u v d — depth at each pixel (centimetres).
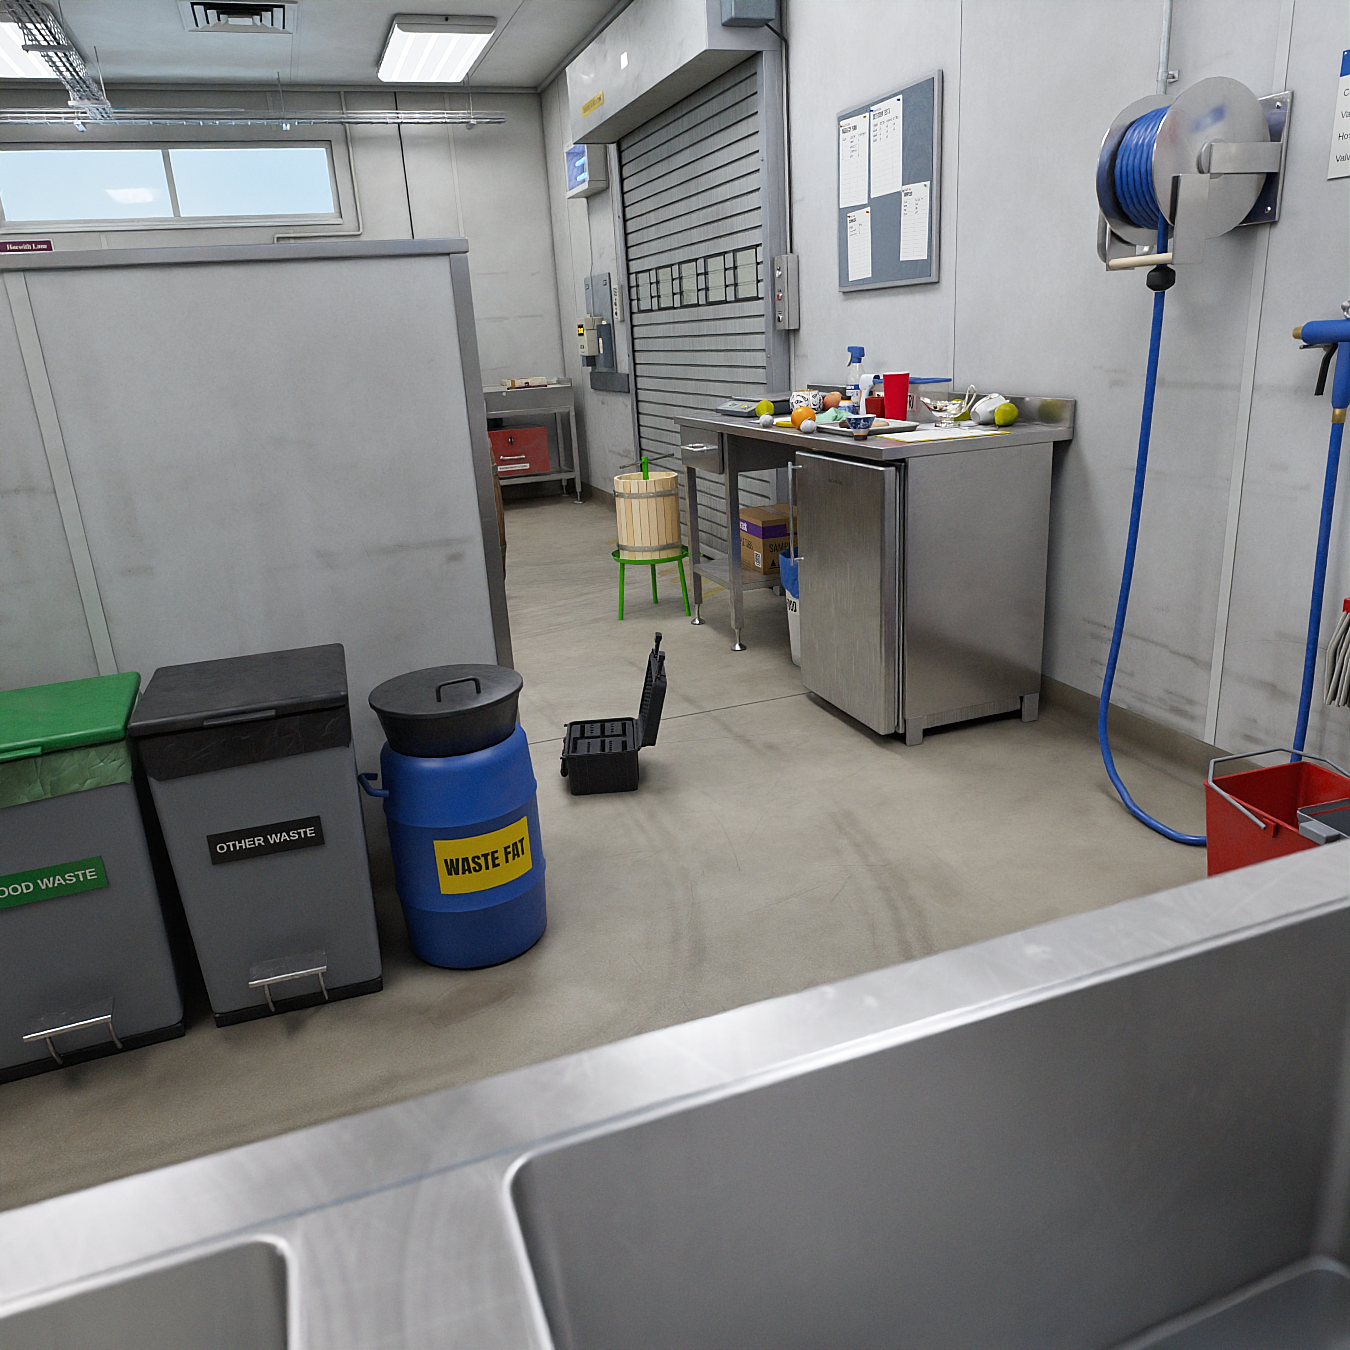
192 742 186.8
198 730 186.8
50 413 201.5
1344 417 222.2
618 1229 49.6
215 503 215.8
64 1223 44.7
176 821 190.6
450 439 228.1
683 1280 51.6
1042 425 316.4
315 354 214.5
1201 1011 59.7
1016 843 257.1
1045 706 338.1
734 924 230.1
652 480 455.0
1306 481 239.0
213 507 215.9
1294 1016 62.6
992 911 228.8
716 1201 51.2
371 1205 44.6
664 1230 50.5
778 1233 53.0
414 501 229.1
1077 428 305.8
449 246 216.6
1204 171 226.3
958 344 352.7
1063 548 319.8
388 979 218.2
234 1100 185.6
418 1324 39.1
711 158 501.5
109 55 630.3
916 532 298.9
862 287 399.6
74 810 183.8
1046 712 336.5
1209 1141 62.7
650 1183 49.6
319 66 684.5
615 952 222.6
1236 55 238.4
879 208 379.9
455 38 609.2
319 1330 39.1
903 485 295.8
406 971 220.6
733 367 518.7
